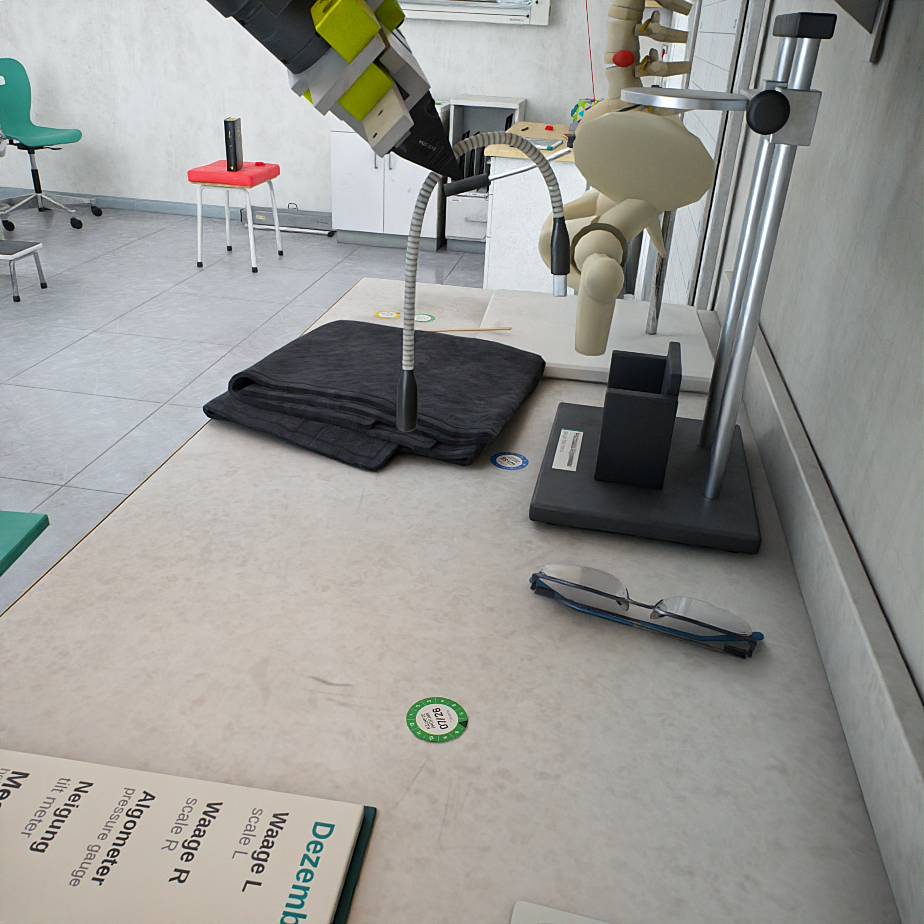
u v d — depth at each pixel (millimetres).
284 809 348
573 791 375
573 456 625
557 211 505
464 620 477
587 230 772
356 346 767
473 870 337
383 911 320
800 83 457
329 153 5112
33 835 332
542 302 973
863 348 512
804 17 438
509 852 345
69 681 420
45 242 4667
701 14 2021
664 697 430
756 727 414
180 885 316
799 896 334
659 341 871
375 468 625
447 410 676
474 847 347
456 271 4537
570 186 3438
